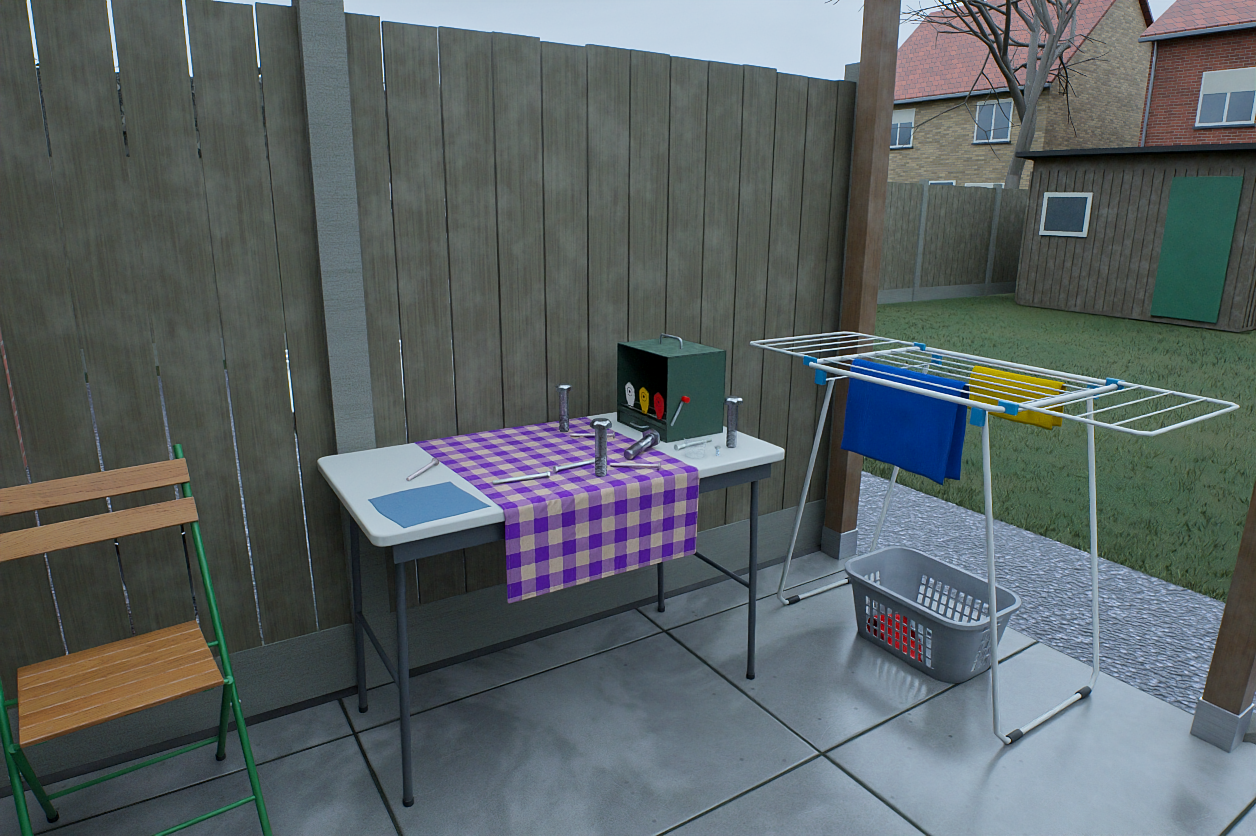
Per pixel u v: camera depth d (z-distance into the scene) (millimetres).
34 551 1518
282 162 1826
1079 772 1890
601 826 1726
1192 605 2721
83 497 1591
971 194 12070
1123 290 10315
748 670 2276
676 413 2113
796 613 2659
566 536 1744
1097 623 2205
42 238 1607
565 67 2152
